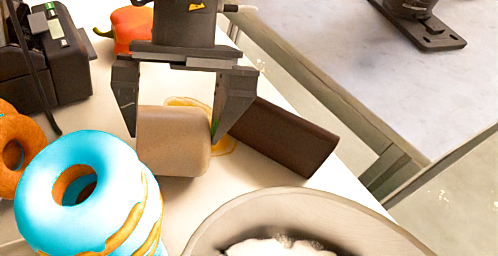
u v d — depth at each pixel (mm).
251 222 291
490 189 1127
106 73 524
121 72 310
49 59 414
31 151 387
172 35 302
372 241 258
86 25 615
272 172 383
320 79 475
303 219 286
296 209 282
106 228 186
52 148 252
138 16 509
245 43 1816
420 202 1126
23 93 436
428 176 746
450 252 1002
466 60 451
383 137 401
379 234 253
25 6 494
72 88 459
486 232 1029
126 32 501
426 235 1047
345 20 538
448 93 414
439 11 535
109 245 192
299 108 1477
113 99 485
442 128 378
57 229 192
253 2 593
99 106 478
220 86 328
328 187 362
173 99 476
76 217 193
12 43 532
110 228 187
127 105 328
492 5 534
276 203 281
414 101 410
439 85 425
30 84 430
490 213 1070
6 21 500
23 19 509
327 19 543
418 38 479
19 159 426
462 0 551
